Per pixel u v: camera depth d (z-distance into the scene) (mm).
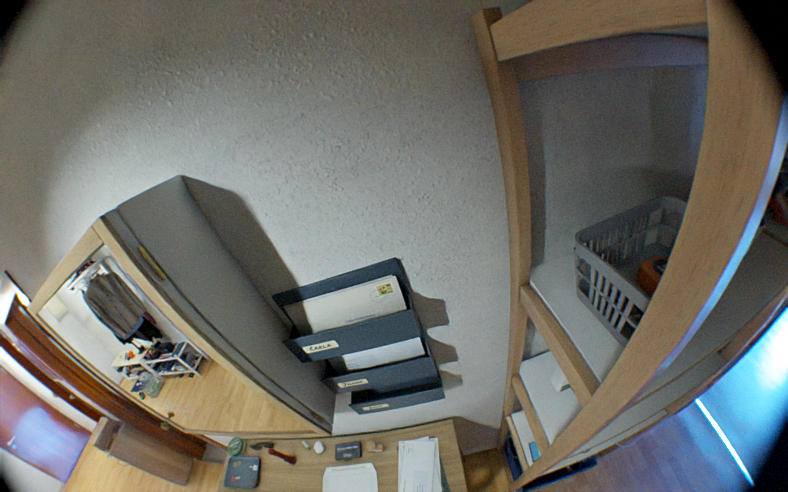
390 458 736
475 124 296
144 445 1249
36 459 1089
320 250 397
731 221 52
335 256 405
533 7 121
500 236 395
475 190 349
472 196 355
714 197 59
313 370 527
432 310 484
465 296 468
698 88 216
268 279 426
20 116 181
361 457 767
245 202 344
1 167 214
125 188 307
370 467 722
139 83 224
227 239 377
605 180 336
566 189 348
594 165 322
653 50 183
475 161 325
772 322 297
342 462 766
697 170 64
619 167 321
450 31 230
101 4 141
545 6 110
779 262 136
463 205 362
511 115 241
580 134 296
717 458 463
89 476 1438
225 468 819
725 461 419
